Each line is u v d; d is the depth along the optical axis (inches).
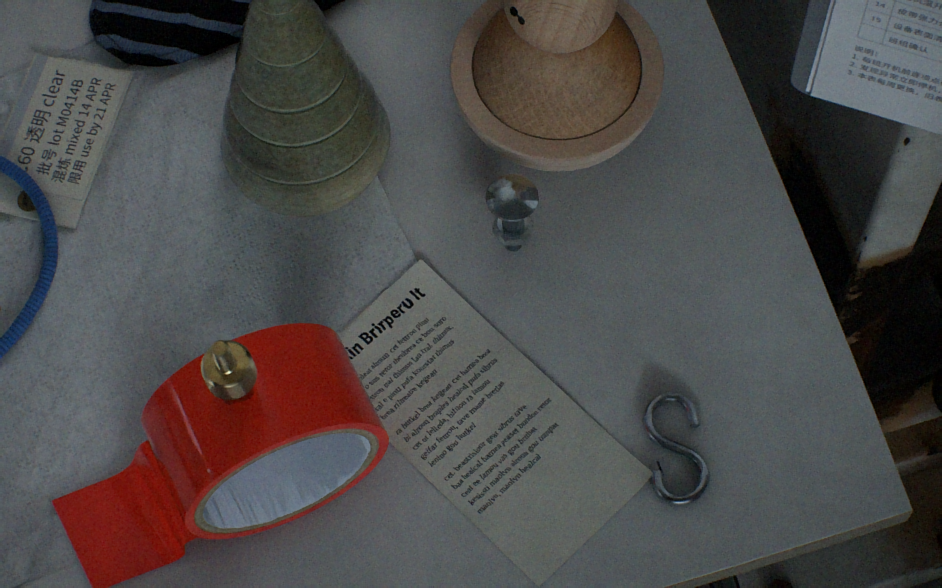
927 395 47.80
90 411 33.04
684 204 34.67
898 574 53.28
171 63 35.98
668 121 35.44
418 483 32.41
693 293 33.88
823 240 40.04
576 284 34.00
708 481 32.16
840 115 36.61
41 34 36.58
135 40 36.06
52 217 34.39
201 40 35.99
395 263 34.21
